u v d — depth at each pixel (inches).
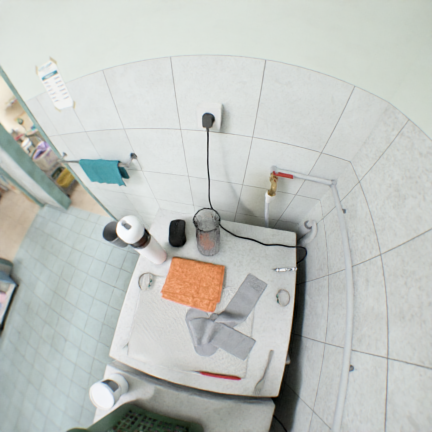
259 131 18.74
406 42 4.74
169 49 11.82
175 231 21.88
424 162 6.65
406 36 4.42
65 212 71.34
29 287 47.41
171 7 8.02
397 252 8.86
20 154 39.56
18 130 72.79
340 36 7.13
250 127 18.58
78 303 47.78
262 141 19.89
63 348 36.33
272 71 12.22
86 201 75.04
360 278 12.86
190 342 15.51
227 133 20.10
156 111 18.86
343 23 6.14
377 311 9.02
